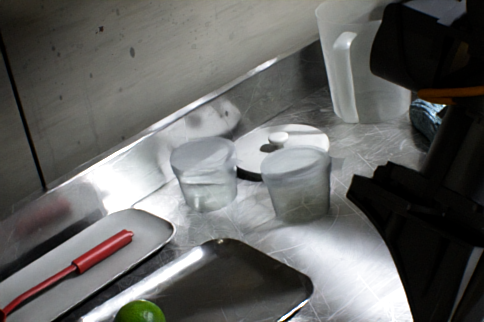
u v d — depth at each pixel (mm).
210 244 843
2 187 877
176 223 912
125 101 967
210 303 776
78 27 896
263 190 942
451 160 559
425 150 960
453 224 628
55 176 923
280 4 1110
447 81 580
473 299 607
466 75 568
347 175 941
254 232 872
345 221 862
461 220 585
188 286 804
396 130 1013
